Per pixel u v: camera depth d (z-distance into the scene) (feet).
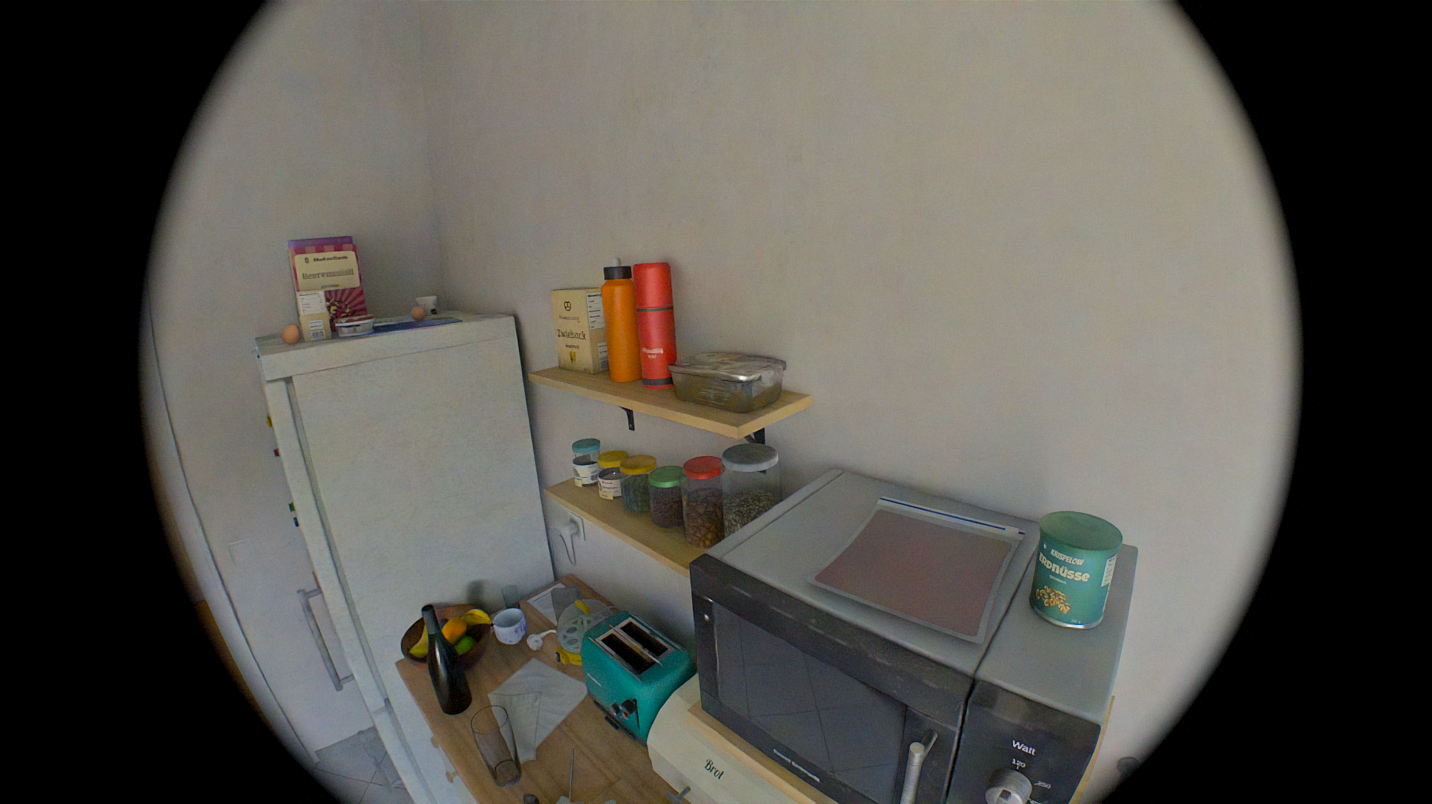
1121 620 1.445
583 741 3.474
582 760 3.314
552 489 4.062
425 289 6.451
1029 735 1.146
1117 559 1.753
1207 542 1.689
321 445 3.806
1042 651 1.381
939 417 2.397
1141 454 1.831
